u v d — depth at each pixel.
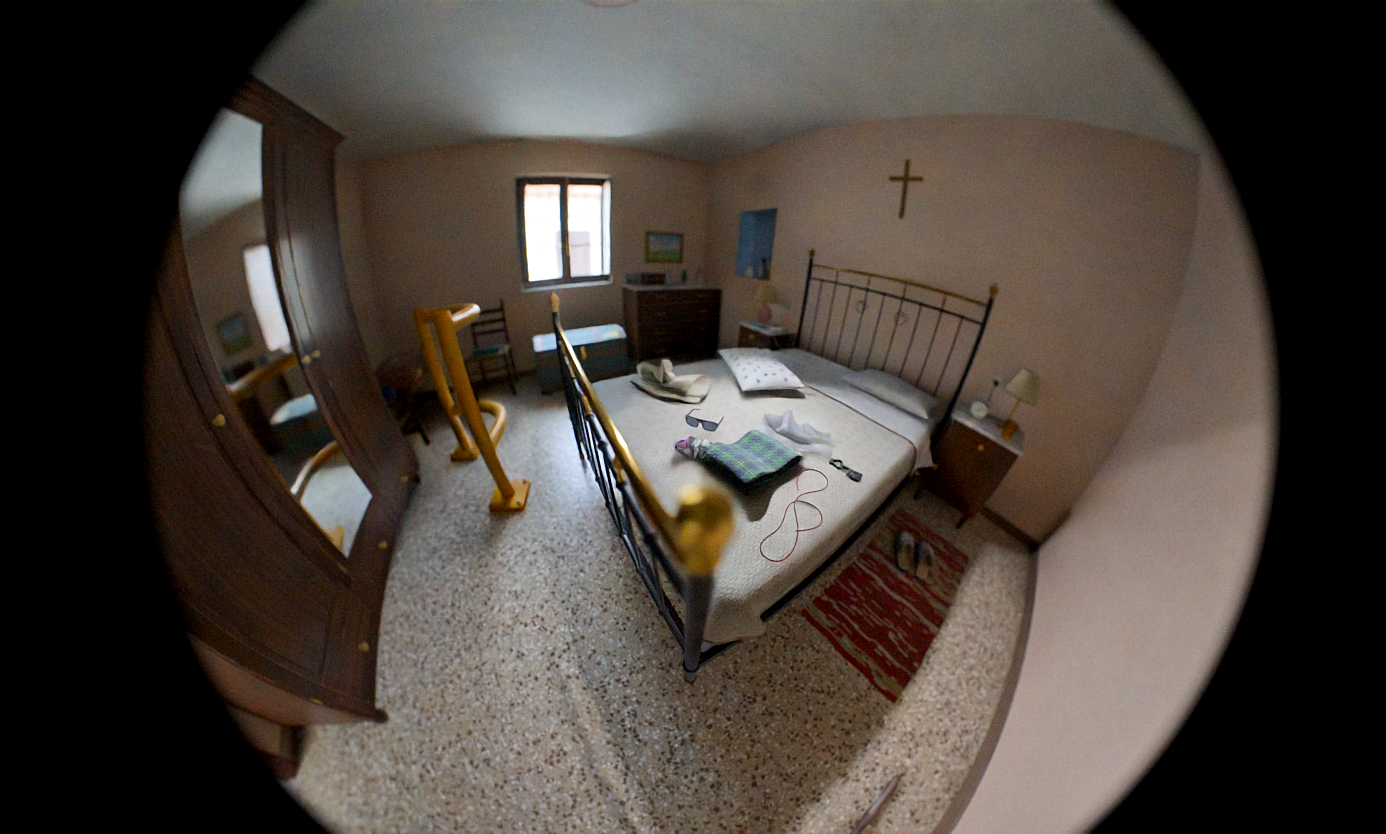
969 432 1.121
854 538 0.946
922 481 1.401
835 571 1.105
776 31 0.617
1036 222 0.718
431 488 1.240
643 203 2.596
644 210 2.644
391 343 1.698
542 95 1.037
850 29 0.501
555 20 0.459
